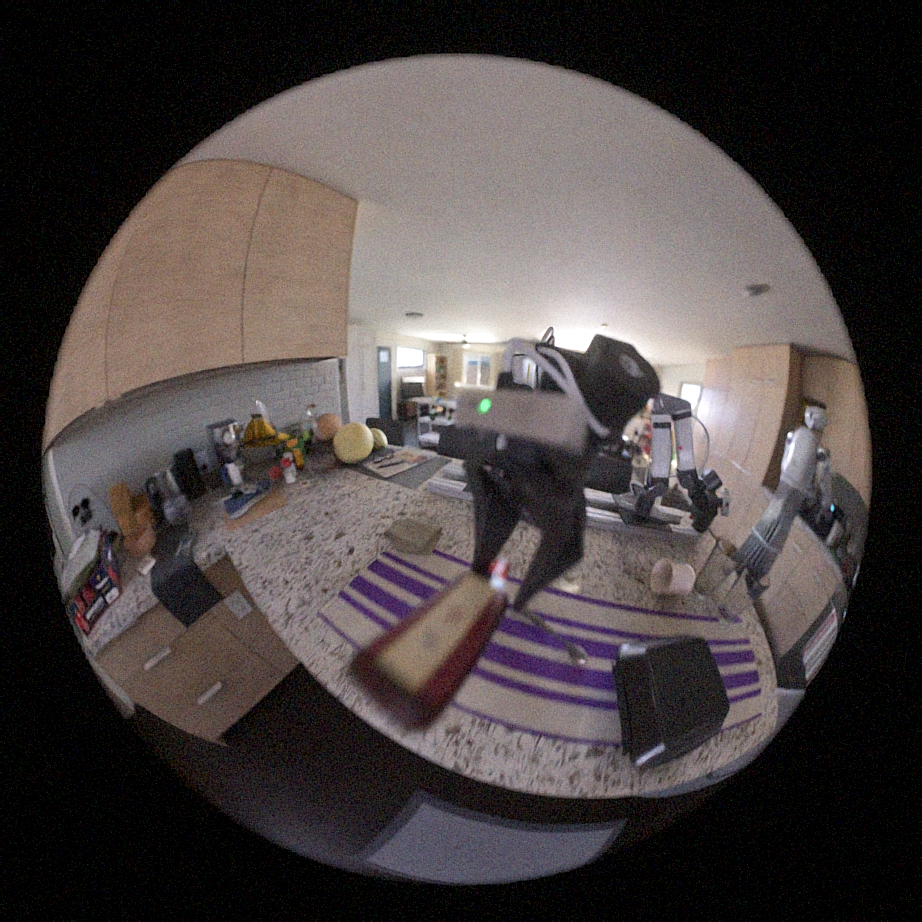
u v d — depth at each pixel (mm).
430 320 3852
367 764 377
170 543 334
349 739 469
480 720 194
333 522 597
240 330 502
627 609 341
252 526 518
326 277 728
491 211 782
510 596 410
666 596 344
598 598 382
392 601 387
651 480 540
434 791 299
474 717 199
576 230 801
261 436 772
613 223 610
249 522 531
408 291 2247
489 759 138
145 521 295
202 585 335
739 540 1111
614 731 136
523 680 249
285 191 301
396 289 2149
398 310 3070
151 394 344
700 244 369
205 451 653
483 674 263
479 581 165
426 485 838
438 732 176
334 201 514
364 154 291
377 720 182
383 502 716
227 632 403
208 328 385
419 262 1503
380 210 737
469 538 579
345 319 930
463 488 746
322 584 397
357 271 1539
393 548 523
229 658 379
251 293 473
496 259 1408
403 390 5840
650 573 418
